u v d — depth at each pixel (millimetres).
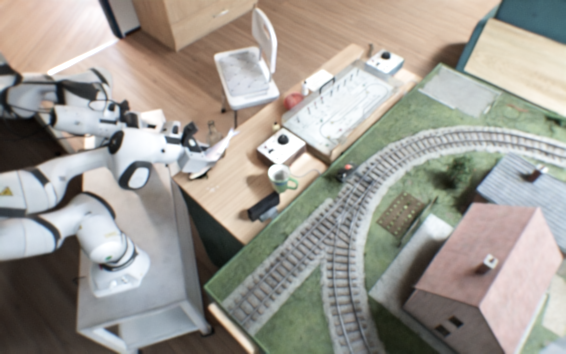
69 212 1091
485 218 1004
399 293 1115
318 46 3272
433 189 1342
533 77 2448
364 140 1485
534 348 1025
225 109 2755
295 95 1602
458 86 1679
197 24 3188
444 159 1425
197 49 3253
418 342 1033
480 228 983
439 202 1308
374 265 1169
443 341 1024
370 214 1278
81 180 2407
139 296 1357
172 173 2166
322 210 1288
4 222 973
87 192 1191
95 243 1072
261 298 1101
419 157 1428
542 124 1535
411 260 1178
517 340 853
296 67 3096
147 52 3230
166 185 1653
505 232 926
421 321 1047
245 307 1086
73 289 1977
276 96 2188
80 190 2359
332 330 1051
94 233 1085
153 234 1508
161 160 1059
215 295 1114
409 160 1417
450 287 873
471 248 940
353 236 1220
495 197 1173
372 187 1330
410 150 1444
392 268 1162
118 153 967
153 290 1370
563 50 2240
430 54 3199
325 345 1029
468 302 814
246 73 2289
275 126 1522
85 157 1033
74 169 1020
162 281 1390
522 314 871
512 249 869
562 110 2450
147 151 1009
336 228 1246
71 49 3259
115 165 1003
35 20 3534
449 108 1594
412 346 1027
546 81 2409
